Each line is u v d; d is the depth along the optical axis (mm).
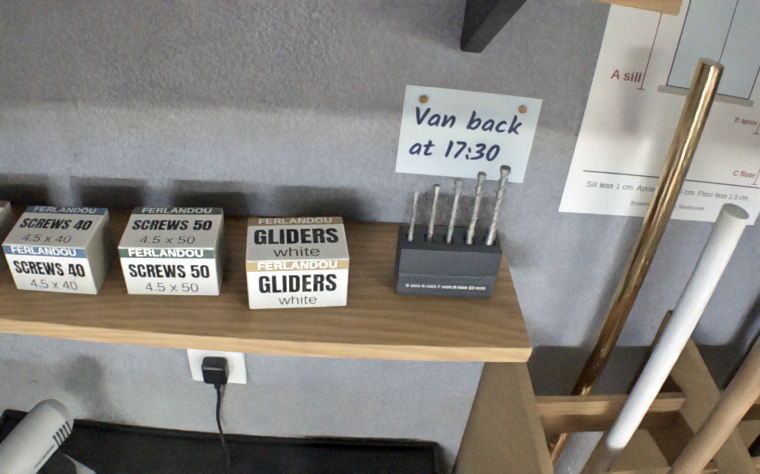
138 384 877
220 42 572
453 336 568
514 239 738
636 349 877
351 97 617
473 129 645
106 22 548
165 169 656
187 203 685
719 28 577
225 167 659
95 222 558
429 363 867
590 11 568
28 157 633
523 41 587
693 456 516
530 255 755
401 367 870
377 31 575
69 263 534
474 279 599
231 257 630
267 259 540
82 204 677
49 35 549
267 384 882
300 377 875
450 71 604
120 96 598
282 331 551
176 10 548
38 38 549
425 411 937
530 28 578
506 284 638
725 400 475
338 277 563
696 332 865
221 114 620
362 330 563
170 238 550
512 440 702
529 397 678
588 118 640
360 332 561
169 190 672
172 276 559
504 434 738
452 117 635
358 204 697
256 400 905
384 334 562
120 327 530
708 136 658
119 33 557
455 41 585
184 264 552
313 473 924
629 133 653
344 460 951
